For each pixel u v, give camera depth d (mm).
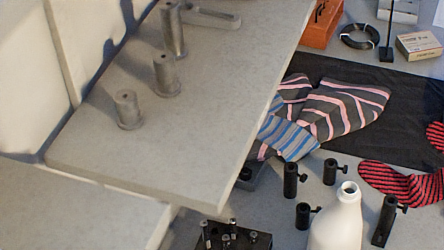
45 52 647
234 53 759
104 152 658
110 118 694
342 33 1405
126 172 636
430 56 1340
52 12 621
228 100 701
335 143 1181
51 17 627
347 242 878
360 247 937
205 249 991
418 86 1278
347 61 1348
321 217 897
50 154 662
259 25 797
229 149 649
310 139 1156
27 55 616
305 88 1254
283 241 1036
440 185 1062
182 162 641
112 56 794
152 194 628
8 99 602
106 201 521
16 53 597
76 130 685
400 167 1128
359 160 1148
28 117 643
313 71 1332
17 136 630
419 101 1245
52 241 495
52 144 672
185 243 1047
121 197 523
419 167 1122
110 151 659
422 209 1056
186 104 701
